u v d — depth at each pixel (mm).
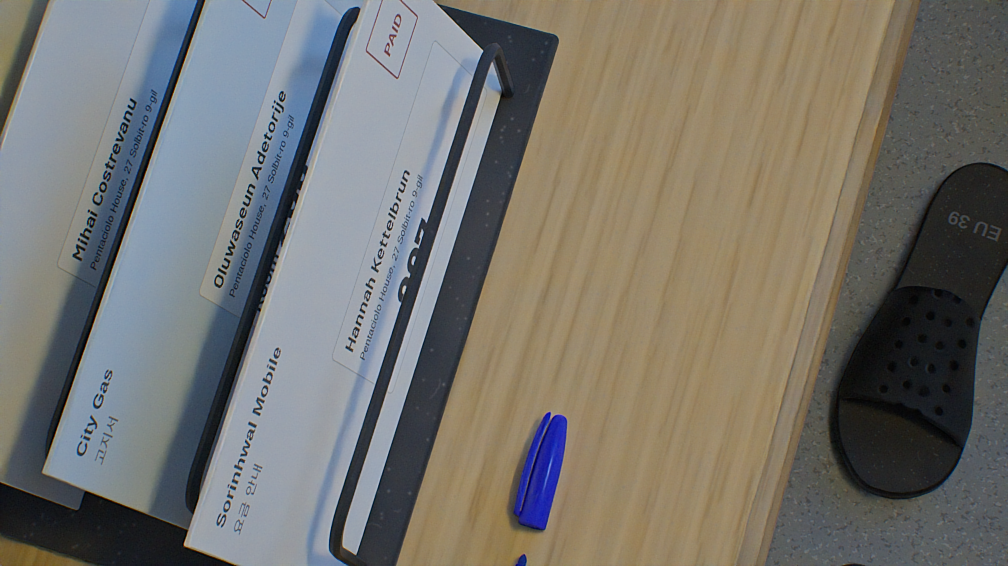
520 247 758
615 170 761
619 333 747
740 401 738
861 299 1633
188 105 679
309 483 696
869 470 1577
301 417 684
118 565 740
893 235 1642
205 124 689
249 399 655
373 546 733
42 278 705
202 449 687
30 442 715
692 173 758
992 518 1587
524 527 735
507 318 752
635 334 747
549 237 758
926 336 1545
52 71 690
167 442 703
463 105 741
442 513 739
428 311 745
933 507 1593
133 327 675
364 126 686
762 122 759
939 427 1554
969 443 1601
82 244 720
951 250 1607
